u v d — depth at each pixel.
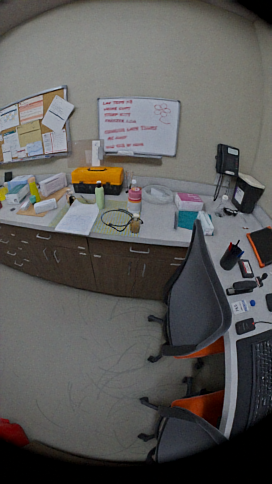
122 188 1.235
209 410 0.191
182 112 0.838
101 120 0.970
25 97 0.866
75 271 1.122
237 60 0.416
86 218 0.894
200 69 0.590
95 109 0.935
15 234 1.010
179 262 0.857
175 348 0.463
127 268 0.971
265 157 0.722
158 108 0.849
